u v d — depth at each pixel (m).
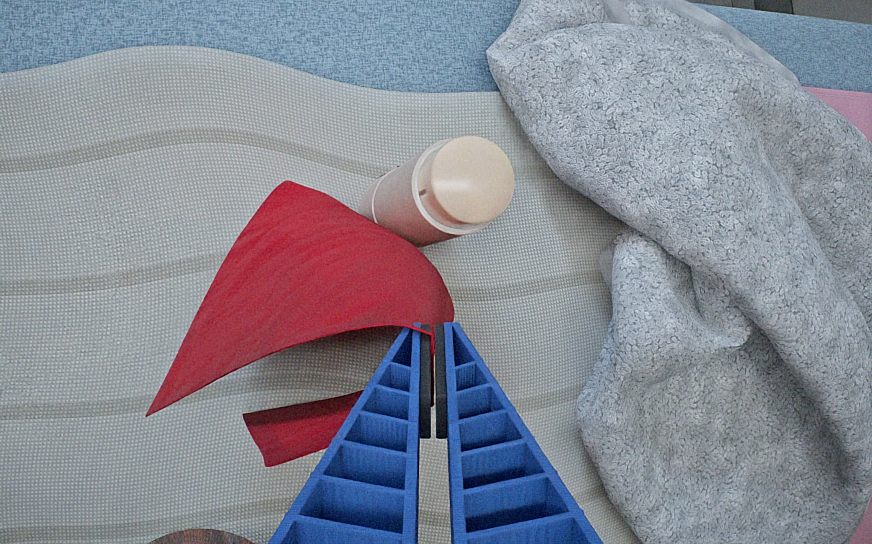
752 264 0.309
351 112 0.331
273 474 0.314
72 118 0.294
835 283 0.330
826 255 0.369
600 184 0.321
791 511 0.380
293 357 0.319
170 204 0.306
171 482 0.301
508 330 0.349
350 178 0.330
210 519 0.305
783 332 0.316
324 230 0.264
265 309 0.226
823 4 1.337
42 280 0.290
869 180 0.348
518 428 0.123
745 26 0.402
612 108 0.317
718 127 0.313
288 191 0.313
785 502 0.379
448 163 0.245
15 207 0.287
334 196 0.328
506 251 0.350
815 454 0.372
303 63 0.327
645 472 0.342
